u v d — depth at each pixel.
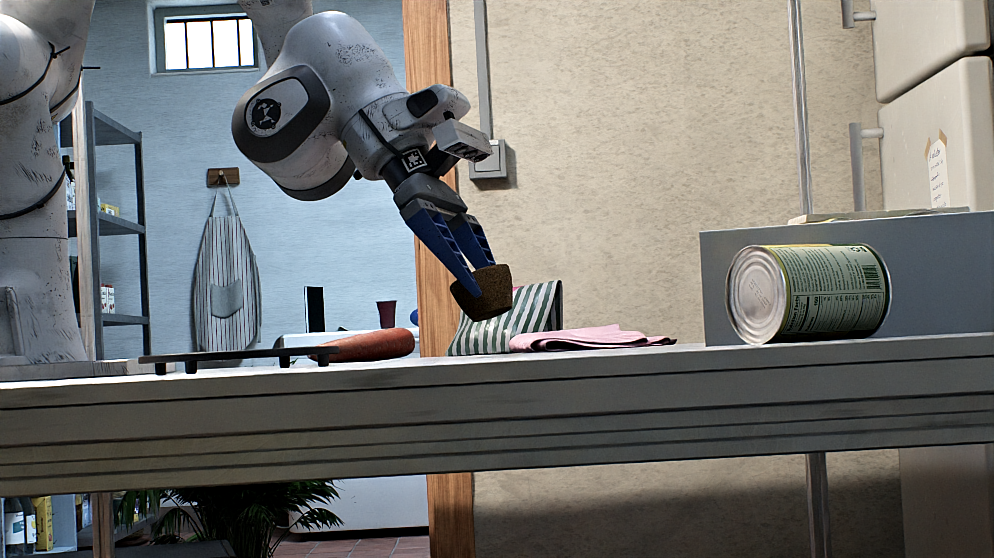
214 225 7.344
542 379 0.962
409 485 6.697
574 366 0.960
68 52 1.857
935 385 0.967
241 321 7.319
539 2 3.130
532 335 2.141
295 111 1.633
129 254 7.415
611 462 0.969
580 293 3.105
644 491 3.089
